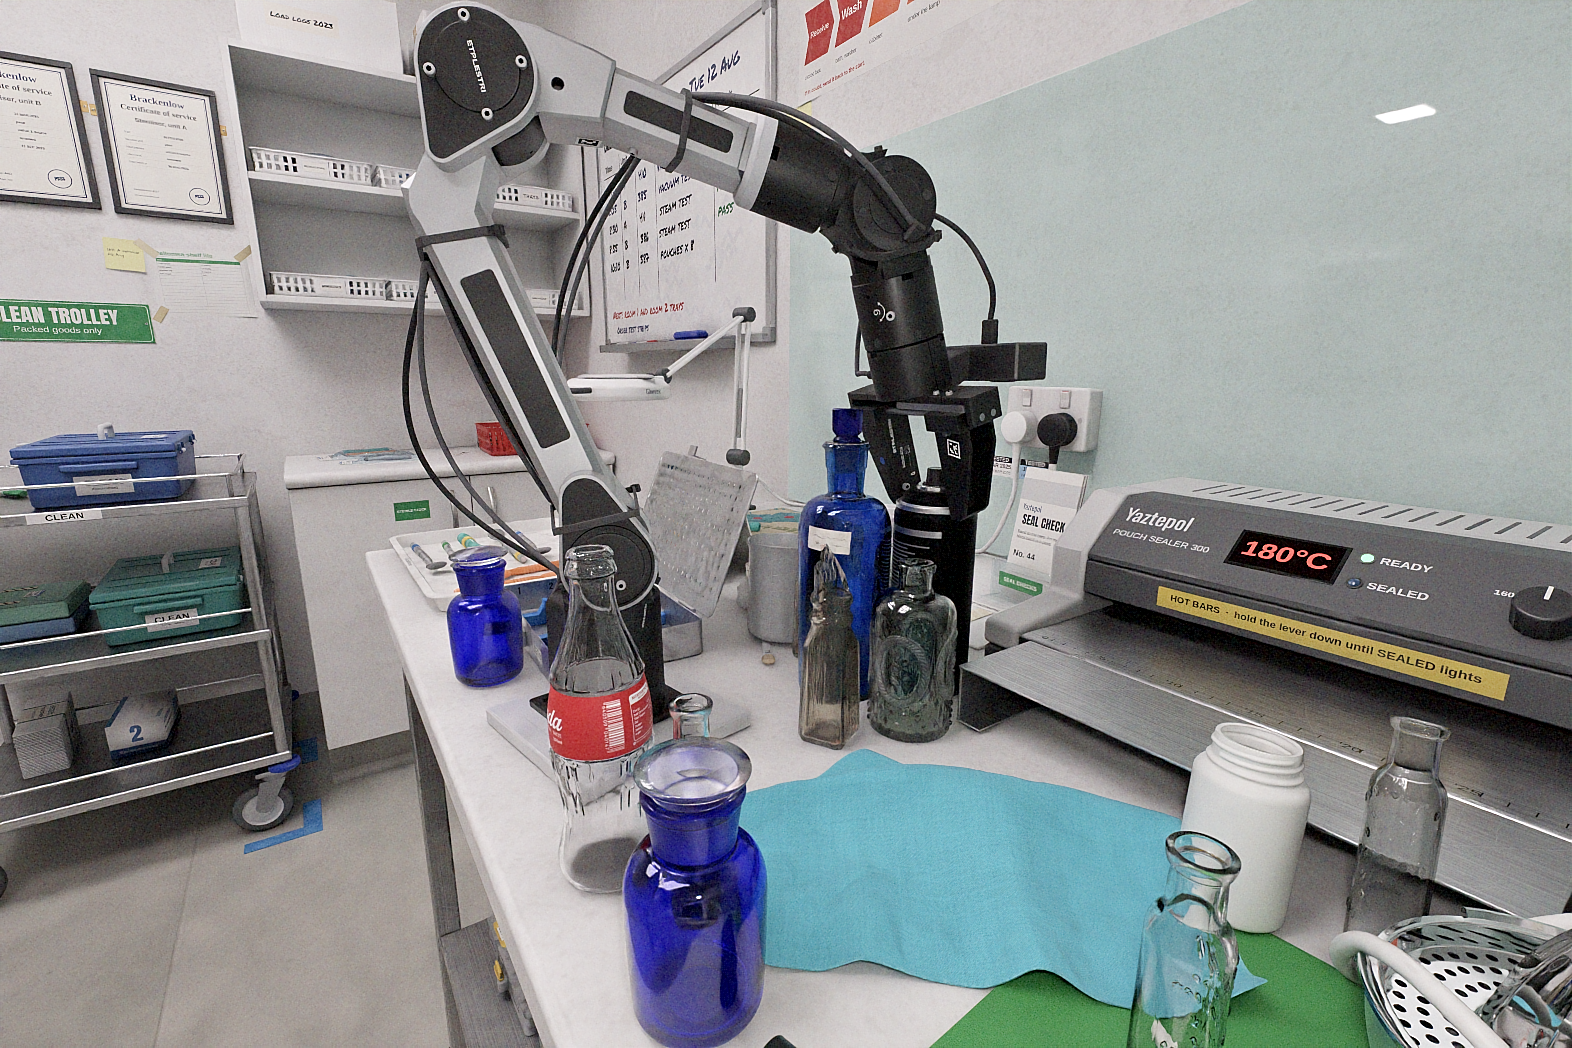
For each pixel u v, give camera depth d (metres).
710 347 1.464
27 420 1.744
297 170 1.718
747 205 0.456
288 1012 1.265
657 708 0.501
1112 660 0.520
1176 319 0.756
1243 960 0.310
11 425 1.730
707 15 1.448
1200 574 0.534
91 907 1.508
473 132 0.378
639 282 1.857
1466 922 0.267
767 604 0.657
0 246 1.665
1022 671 0.501
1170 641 0.557
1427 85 0.572
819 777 0.412
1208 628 0.586
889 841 0.377
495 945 1.054
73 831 1.753
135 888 1.563
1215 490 0.650
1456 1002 0.209
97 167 1.731
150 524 1.913
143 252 1.805
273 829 1.763
